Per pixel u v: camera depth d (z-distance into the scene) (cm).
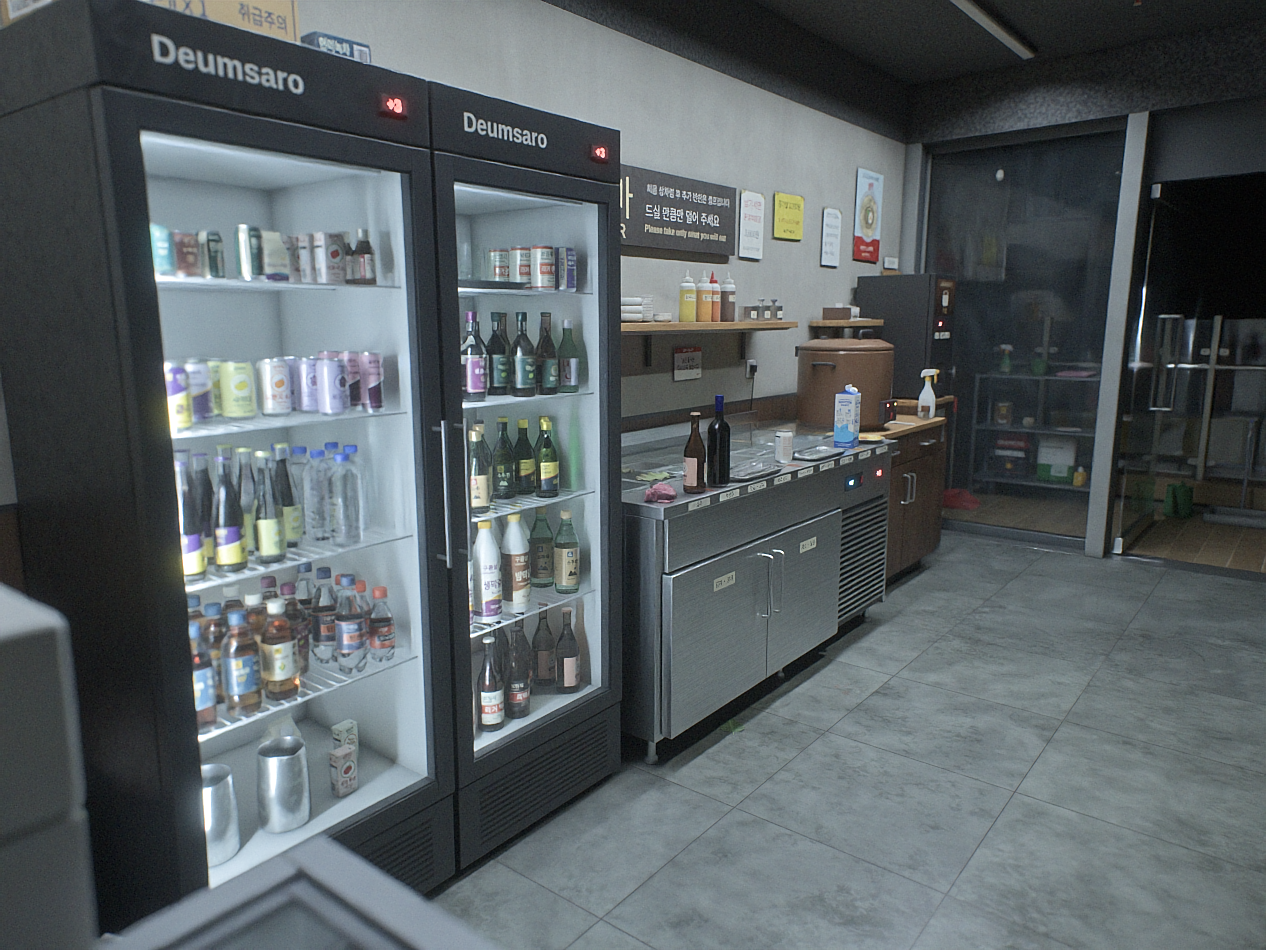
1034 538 545.4
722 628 286.6
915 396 495.0
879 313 501.5
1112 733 299.6
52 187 156.1
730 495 284.0
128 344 147.1
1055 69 494.4
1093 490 510.5
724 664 290.1
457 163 195.6
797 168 446.6
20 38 154.9
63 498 173.9
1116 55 476.2
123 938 78.4
